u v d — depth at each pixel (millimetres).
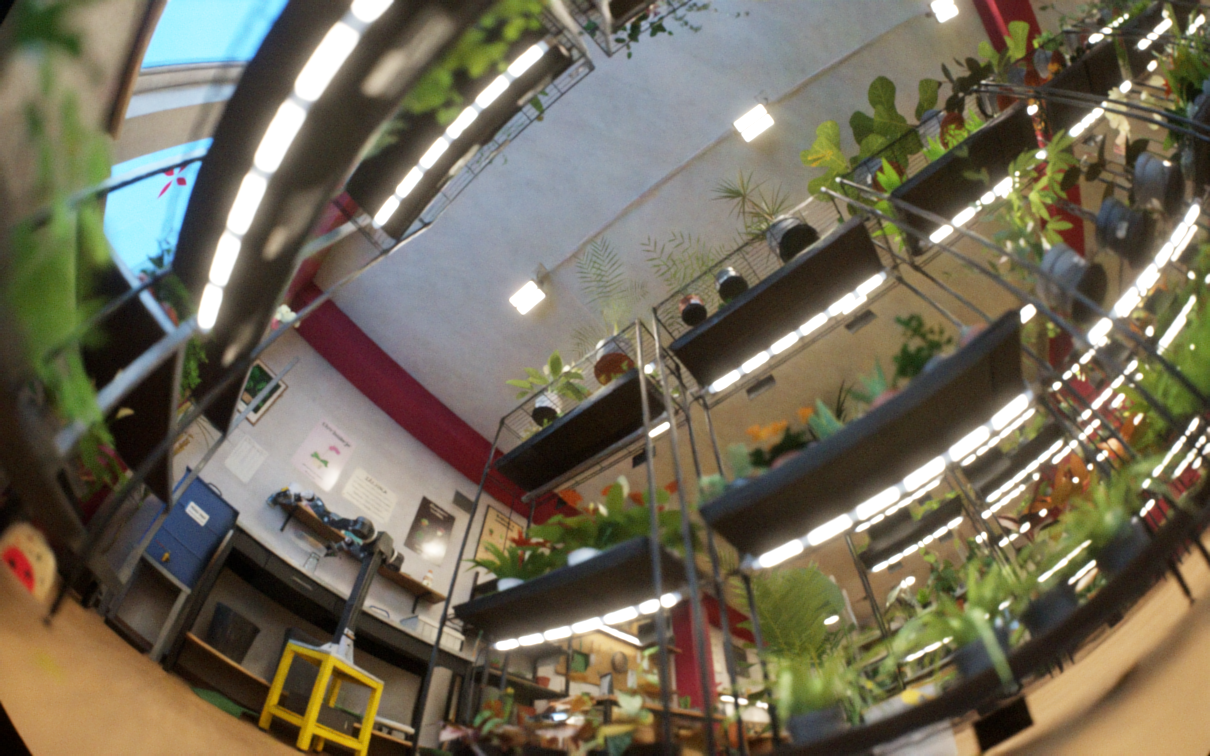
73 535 186
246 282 547
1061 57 918
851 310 2982
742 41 1991
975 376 660
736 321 1426
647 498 1143
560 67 1004
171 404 665
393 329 3071
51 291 120
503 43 514
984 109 1305
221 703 736
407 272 2814
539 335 3115
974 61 1326
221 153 418
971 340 654
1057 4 1239
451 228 2651
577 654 3308
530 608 1122
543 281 2880
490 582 2869
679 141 2363
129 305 524
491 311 3002
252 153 430
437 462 3467
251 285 551
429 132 1067
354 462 2736
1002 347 622
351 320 3010
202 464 1262
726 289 1754
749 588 950
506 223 2647
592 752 683
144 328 560
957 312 2957
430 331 3087
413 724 1805
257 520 1837
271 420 2272
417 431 3356
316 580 1567
